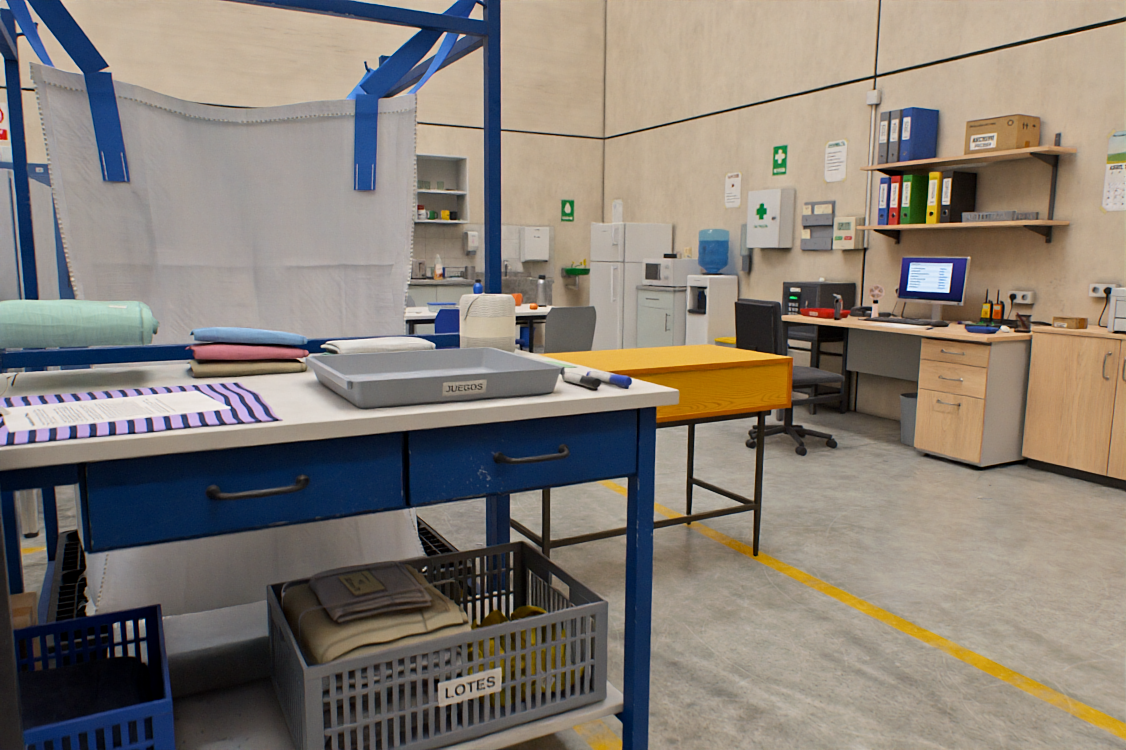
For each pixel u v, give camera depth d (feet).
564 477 4.896
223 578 7.410
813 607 8.888
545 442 4.802
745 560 10.241
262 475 4.060
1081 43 14.864
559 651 5.303
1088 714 6.848
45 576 9.154
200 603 7.382
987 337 14.027
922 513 12.174
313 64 24.484
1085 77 14.840
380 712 4.935
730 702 6.986
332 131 7.579
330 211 7.833
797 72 21.025
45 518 9.531
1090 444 13.765
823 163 20.444
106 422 3.950
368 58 25.216
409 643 4.975
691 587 9.396
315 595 5.302
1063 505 12.624
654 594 9.194
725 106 23.564
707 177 24.478
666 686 7.237
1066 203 15.275
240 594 7.509
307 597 5.279
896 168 17.916
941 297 16.716
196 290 7.441
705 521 11.727
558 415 4.715
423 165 26.409
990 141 15.632
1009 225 15.486
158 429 3.797
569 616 5.292
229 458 3.976
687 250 24.504
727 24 23.271
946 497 12.993
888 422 18.828
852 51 19.434
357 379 5.328
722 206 23.955
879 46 18.748
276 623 5.411
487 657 5.054
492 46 7.668
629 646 5.384
